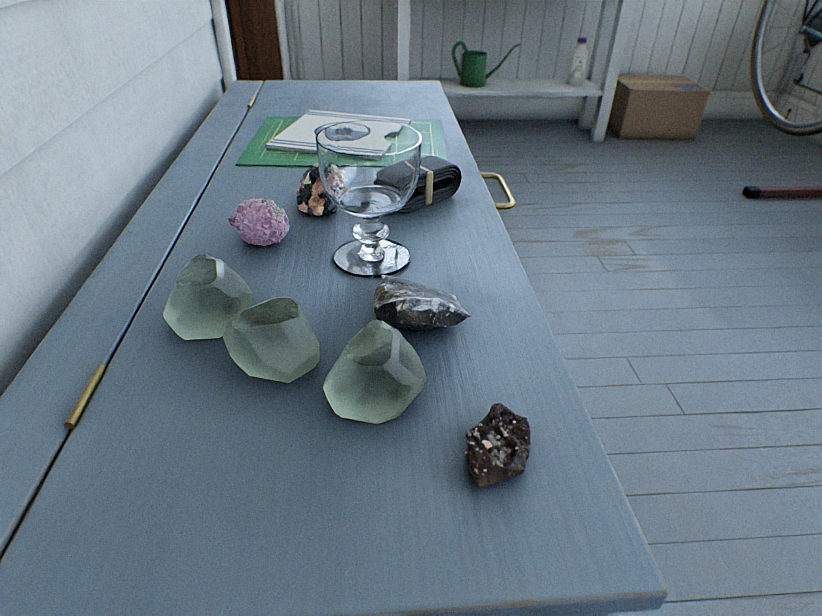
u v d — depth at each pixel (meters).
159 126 0.827
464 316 0.461
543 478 0.358
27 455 0.365
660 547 0.816
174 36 0.899
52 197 0.546
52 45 0.554
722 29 2.346
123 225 0.704
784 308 1.324
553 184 1.898
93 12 0.641
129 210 0.724
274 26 1.960
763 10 2.058
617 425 1.009
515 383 0.430
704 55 2.403
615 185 1.903
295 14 2.191
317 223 0.640
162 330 0.474
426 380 0.430
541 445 0.380
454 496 0.346
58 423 0.388
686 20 2.314
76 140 0.597
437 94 1.098
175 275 0.544
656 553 0.808
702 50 2.390
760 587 0.770
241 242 0.600
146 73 0.794
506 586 0.300
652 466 0.935
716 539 0.828
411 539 0.322
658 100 2.207
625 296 1.351
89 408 0.399
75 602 0.289
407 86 1.143
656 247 1.553
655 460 0.946
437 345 0.465
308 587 0.298
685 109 2.230
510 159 2.081
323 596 0.294
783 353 1.186
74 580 0.298
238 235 0.613
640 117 2.245
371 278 0.547
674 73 2.438
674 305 1.324
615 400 1.061
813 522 0.855
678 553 0.809
